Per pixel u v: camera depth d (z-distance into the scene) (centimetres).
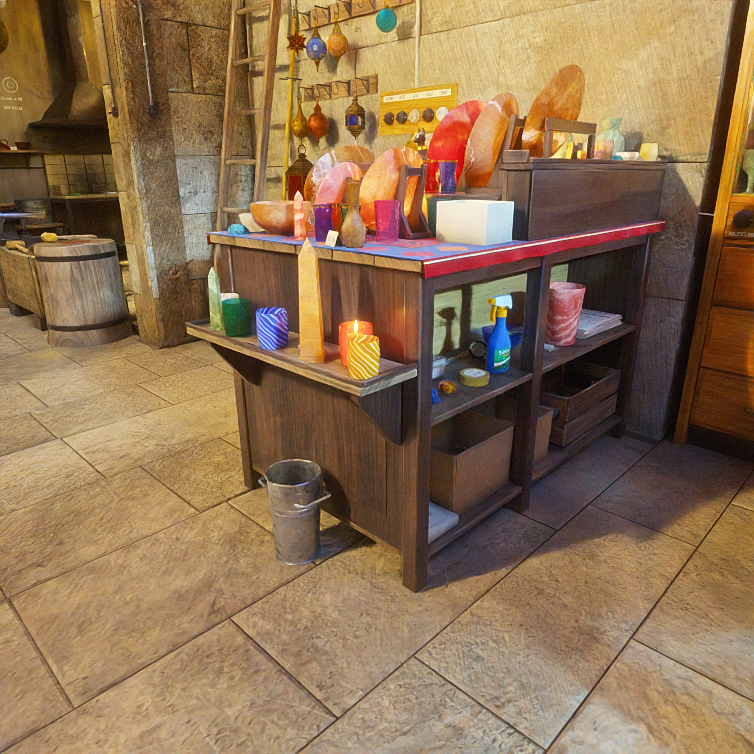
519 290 210.2
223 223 357.7
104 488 200.4
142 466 215.9
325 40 304.4
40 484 203.0
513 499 184.1
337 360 133.7
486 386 157.2
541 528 176.6
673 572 156.4
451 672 126.0
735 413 211.2
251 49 348.1
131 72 307.5
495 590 150.7
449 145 168.5
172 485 202.1
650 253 210.2
